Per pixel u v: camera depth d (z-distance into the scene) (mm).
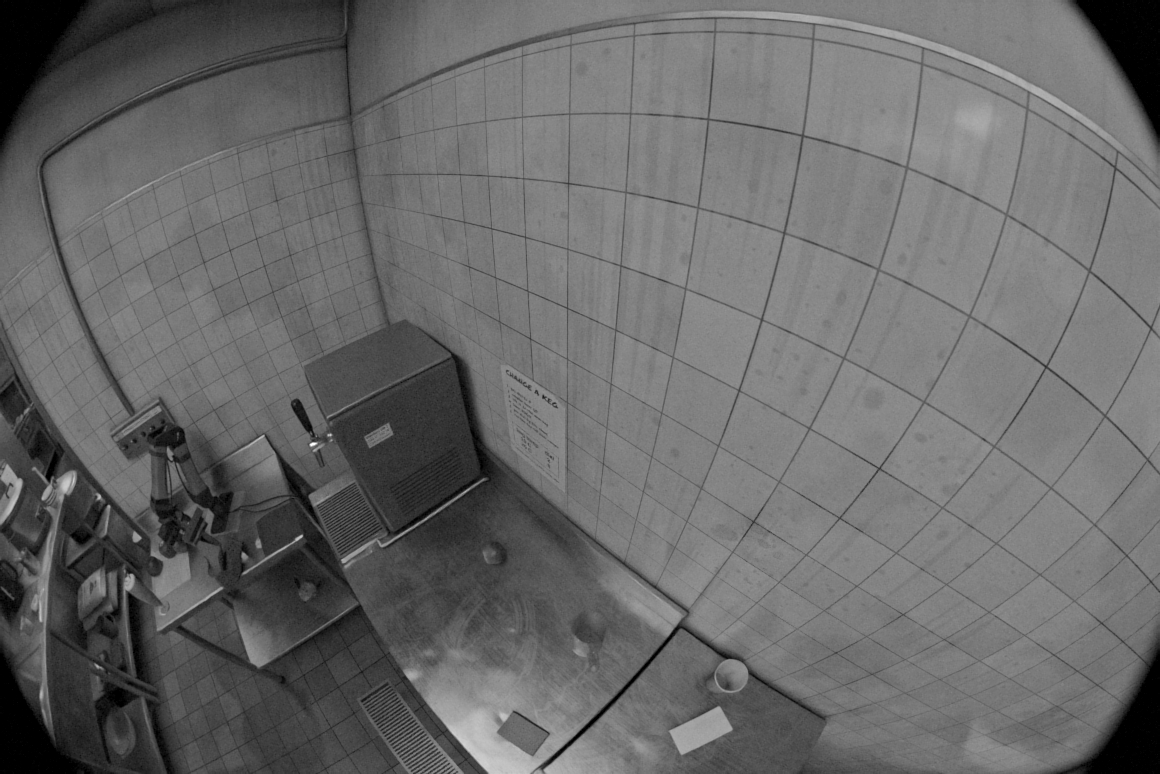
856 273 279
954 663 292
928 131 166
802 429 396
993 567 236
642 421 596
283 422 1201
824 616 477
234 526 899
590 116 390
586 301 559
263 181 781
